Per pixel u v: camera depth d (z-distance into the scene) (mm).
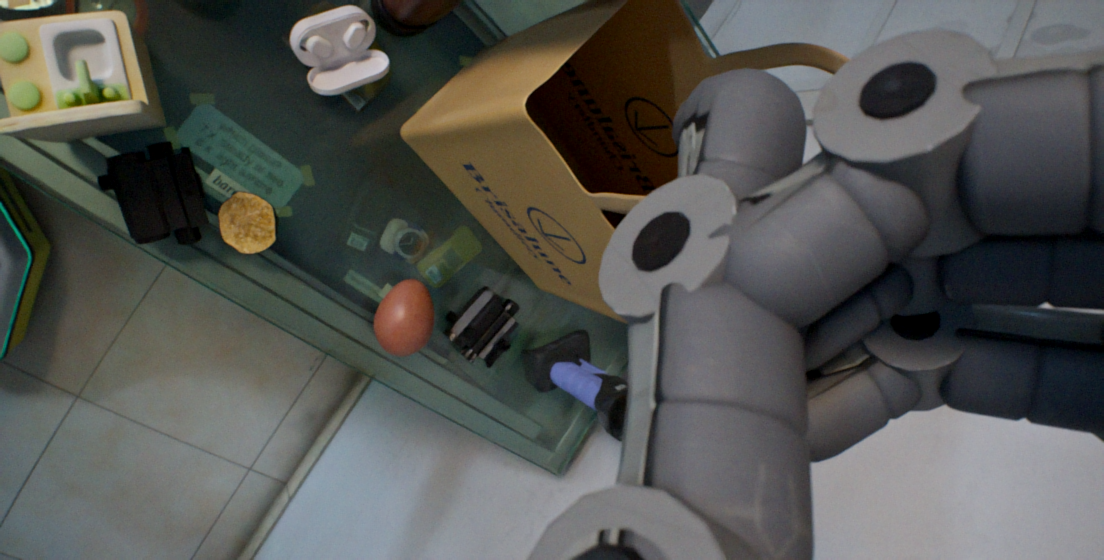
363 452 1252
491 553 791
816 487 529
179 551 1336
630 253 60
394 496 1058
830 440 71
